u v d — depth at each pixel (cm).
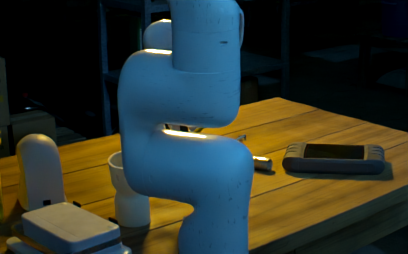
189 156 91.4
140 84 90.4
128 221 135.5
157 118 91.8
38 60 634.6
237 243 93.3
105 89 380.4
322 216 145.3
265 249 132.3
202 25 87.6
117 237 119.3
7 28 543.2
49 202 140.6
